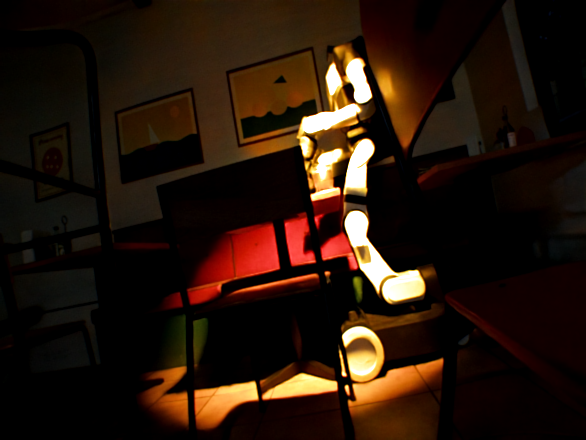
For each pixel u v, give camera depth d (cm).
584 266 41.9
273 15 278.2
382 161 259.8
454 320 49.5
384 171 252.4
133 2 290.7
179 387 183.3
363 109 140.5
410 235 243.3
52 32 92.3
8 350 115.9
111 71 294.1
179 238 97.3
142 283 266.9
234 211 91.5
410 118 34.1
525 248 202.9
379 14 31.7
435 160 248.3
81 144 293.3
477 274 205.8
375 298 212.4
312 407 127.7
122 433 134.0
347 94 165.1
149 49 290.5
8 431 176.2
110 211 285.4
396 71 33.0
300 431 112.0
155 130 284.3
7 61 308.1
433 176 144.4
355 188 168.0
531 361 21.5
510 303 34.3
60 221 291.4
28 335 126.1
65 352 283.3
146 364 228.3
